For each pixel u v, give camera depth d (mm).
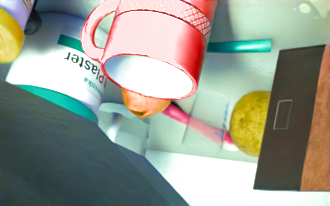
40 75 658
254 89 747
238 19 621
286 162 589
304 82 615
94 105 686
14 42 539
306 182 572
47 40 675
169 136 946
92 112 676
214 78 745
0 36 541
